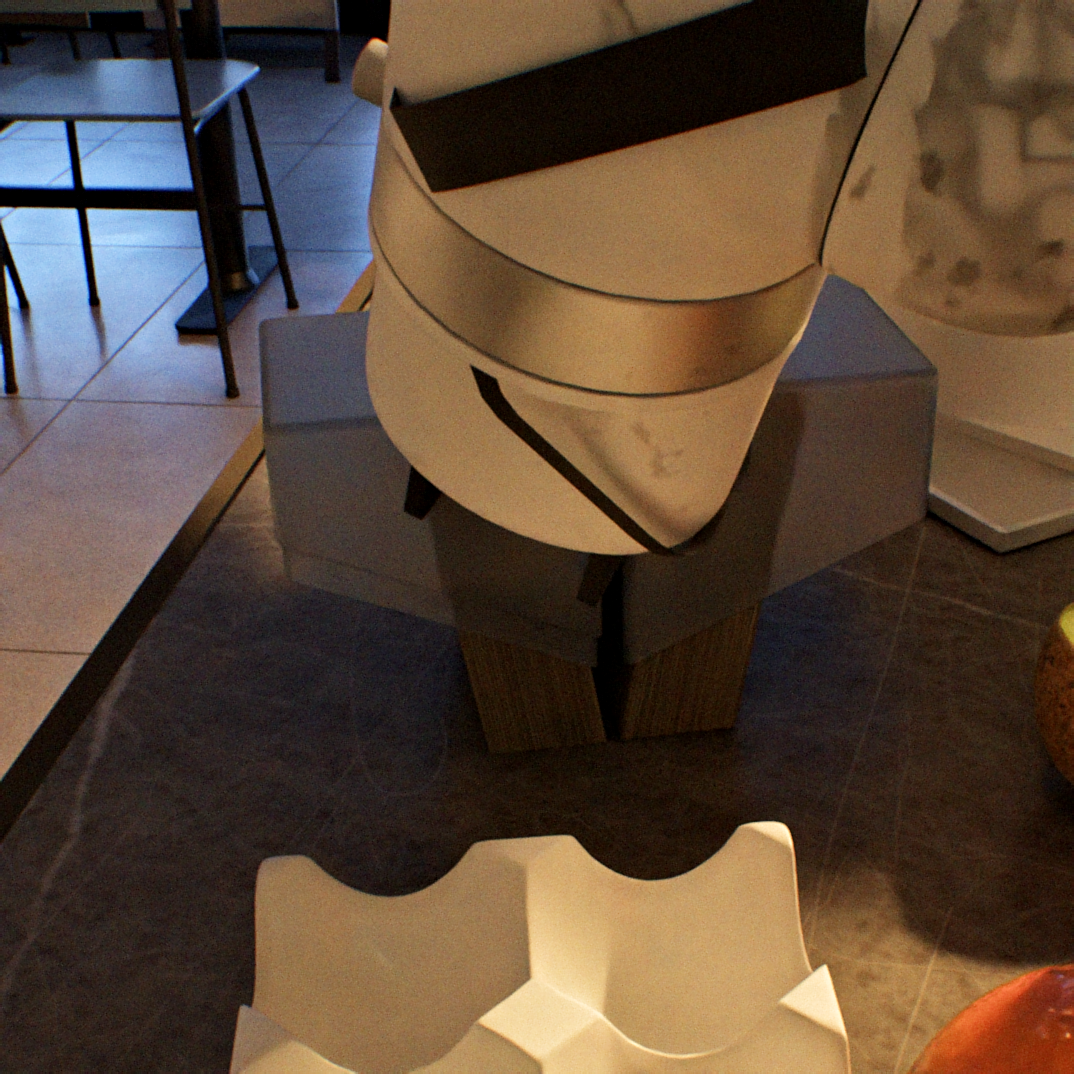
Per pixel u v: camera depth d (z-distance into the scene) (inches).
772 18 8.52
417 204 10.65
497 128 9.70
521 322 10.67
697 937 14.25
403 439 12.94
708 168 9.45
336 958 14.02
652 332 10.61
